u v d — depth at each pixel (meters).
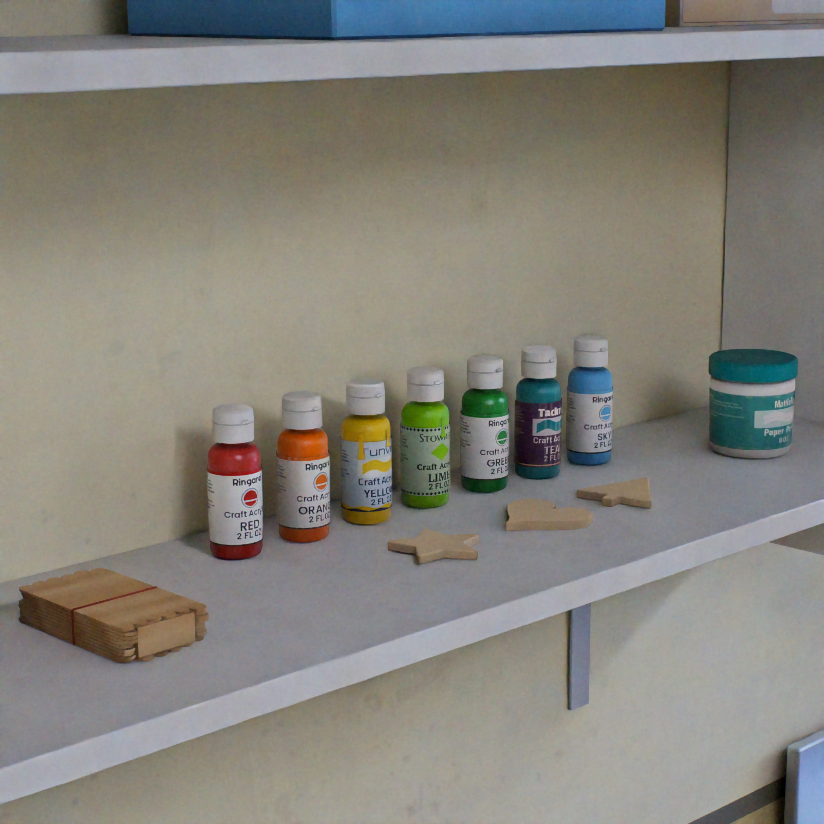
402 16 1.066
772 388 1.492
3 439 1.189
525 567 1.228
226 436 1.229
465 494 1.406
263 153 1.300
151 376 1.263
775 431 1.502
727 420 1.506
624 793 1.711
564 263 1.539
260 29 1.071
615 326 1.598
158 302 1.257
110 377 1.240
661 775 1.747
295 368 1.352
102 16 1.192
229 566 1.233
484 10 1.114
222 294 1.295
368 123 1.364
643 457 1.515
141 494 1.272
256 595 1.173
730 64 1.653
